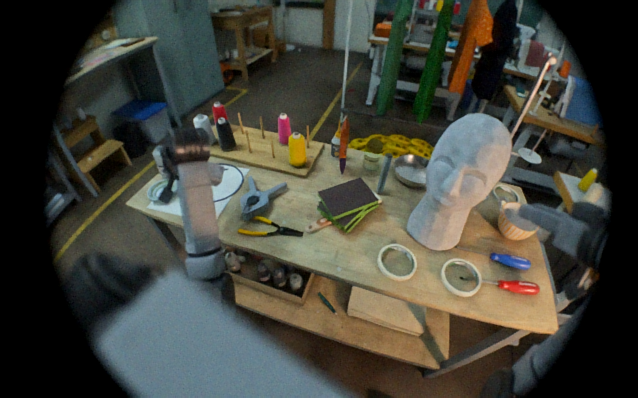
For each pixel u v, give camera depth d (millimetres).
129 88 2336
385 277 582
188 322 113
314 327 1023
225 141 851
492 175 461
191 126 2541
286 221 690
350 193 682
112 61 1604
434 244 629
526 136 1515
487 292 557
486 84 1717
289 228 662
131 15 1844
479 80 1871
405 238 664
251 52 3762
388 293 563
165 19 2045
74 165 1527
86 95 1905
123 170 2013
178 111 2543
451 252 636
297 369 103
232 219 688
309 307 1083
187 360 101
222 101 2971
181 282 128
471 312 523
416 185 782
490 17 1352
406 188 805
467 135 462
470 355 732
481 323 1240
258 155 872
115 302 155
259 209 682
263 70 3779
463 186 478
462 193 485
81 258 170
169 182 503
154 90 2374
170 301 120
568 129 1325
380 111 2077
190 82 2592
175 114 2383
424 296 551
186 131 437
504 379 330
